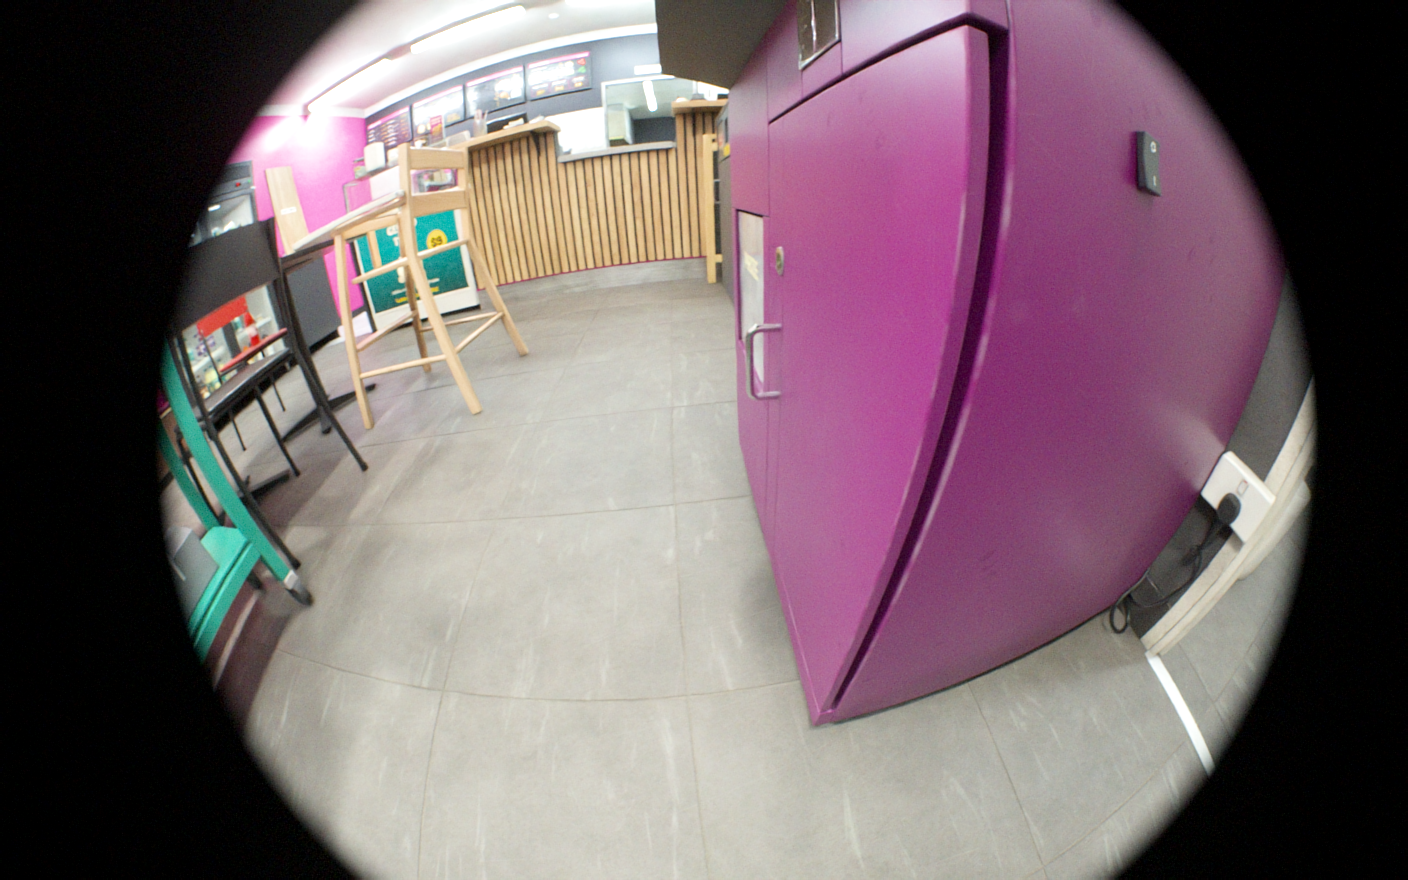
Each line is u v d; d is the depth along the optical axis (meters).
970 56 0.080
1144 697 0.344
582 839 0.307
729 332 1.641
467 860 0.240
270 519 0.694
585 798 0.355
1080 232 0.117
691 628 0.583
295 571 0.569
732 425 1.054
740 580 0.658
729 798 0.368
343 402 1.311
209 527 0.357
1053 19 0.062
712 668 0.526
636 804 0.356
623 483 0.872
